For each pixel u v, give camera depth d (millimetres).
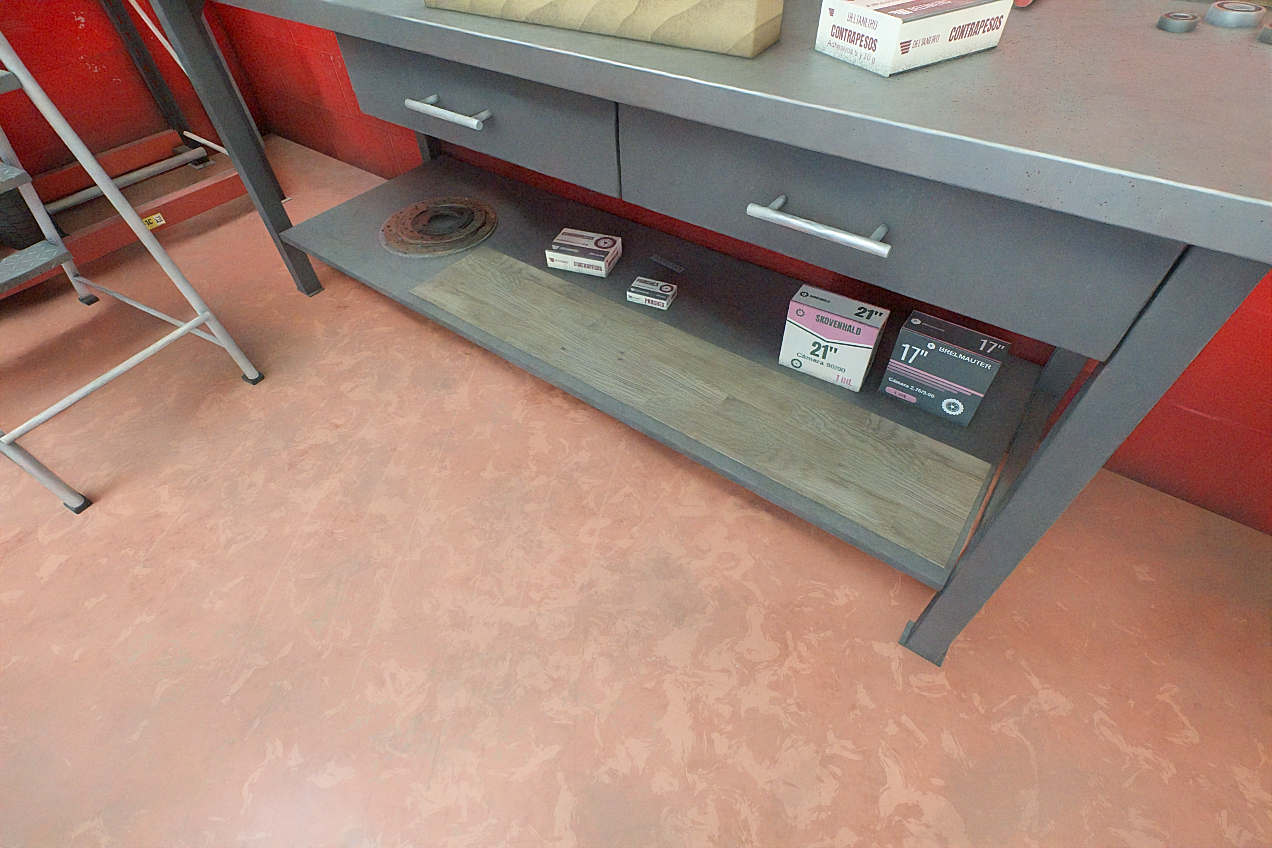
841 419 1089
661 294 1326
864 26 580
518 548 1166
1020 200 489
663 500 1230
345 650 1042
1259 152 450
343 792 896
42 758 943
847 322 1052
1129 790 862
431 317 1359
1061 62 591
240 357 1464
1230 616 1026
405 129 1999
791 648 1017
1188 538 1129
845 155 552
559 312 1333
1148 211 444
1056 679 968
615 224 1586
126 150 2196
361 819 872
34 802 902
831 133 548
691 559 1137
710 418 1102
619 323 1300
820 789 876
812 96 555
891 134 518
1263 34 607
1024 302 564
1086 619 1032
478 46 742
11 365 1598
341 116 2186
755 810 862
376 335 1628
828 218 632
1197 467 1133
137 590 1135
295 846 853
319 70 2095
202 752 940
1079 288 529
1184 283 481
